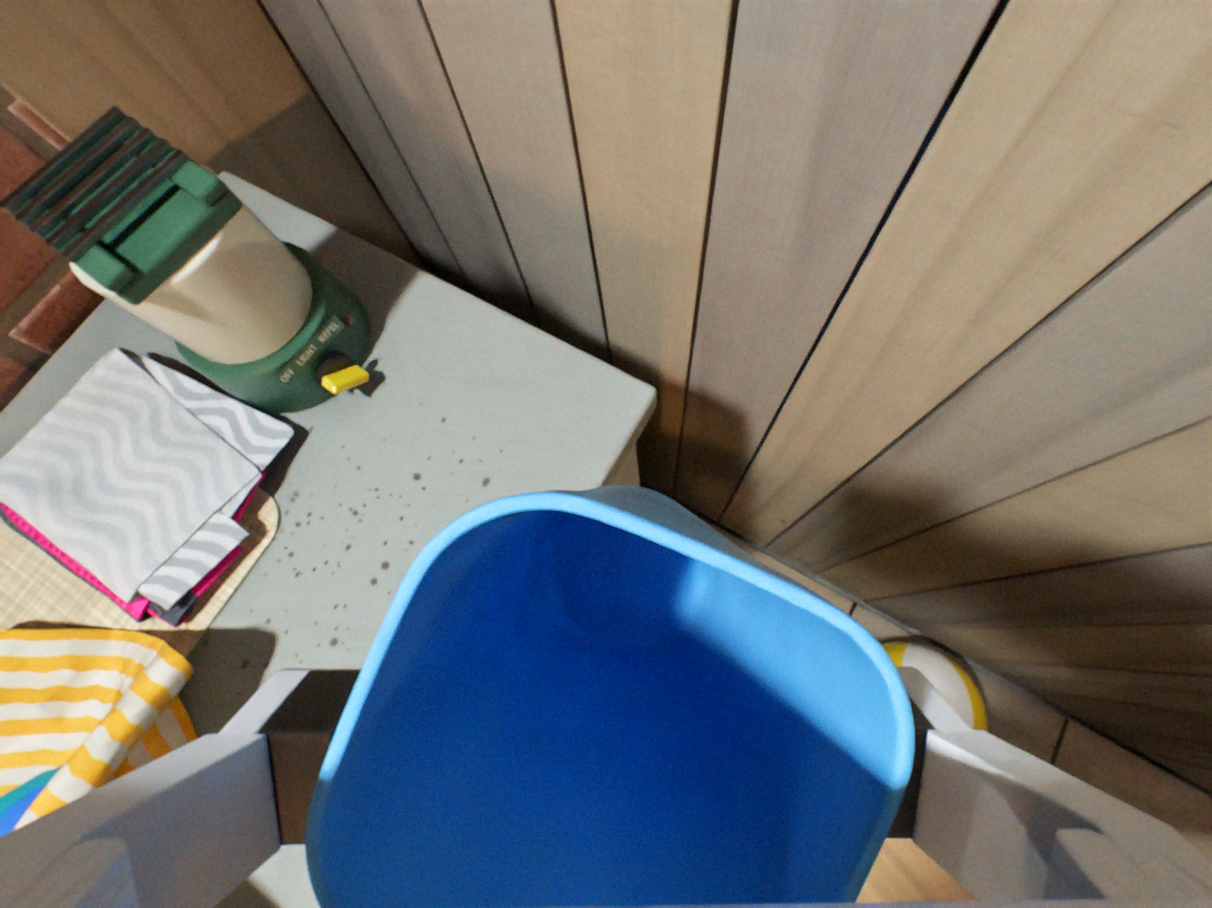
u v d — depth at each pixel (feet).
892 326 1.266
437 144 1.578
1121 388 1.080
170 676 0.933
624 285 1.724
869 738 0.244
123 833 0.209
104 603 1.157
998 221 0.922
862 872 0.226
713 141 1.082
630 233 1.476
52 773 1.054
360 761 0.252
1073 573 1.818
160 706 0.923
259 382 1.144
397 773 0.289
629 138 1.187
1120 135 0.733
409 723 0.300
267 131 1.600
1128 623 1.923
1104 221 0.836
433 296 1.342
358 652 1.113
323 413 1.267
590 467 1.200
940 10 0.719
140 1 1.232
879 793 0.229
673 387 2.207
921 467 1.735
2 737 1.034
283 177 1.705
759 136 1.020
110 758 0.863
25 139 1.185
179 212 0.885
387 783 0.280
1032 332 1.092
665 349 1.956
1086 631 2.178
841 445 1.894
